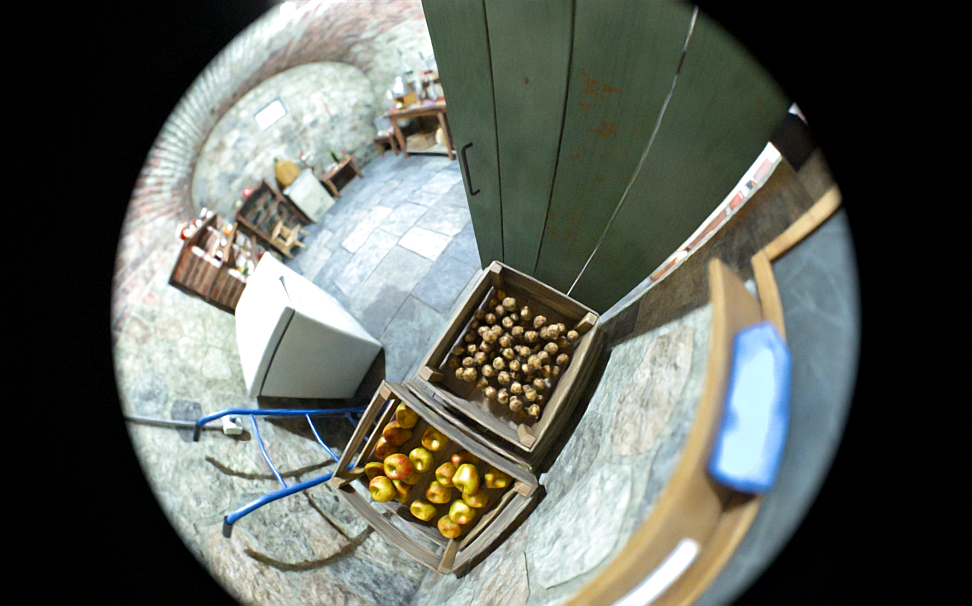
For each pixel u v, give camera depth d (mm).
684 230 185
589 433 305
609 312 1238
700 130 66
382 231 1758
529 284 463
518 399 423
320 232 2019
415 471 363
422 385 492
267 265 676
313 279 1699
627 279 365
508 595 96
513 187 378
